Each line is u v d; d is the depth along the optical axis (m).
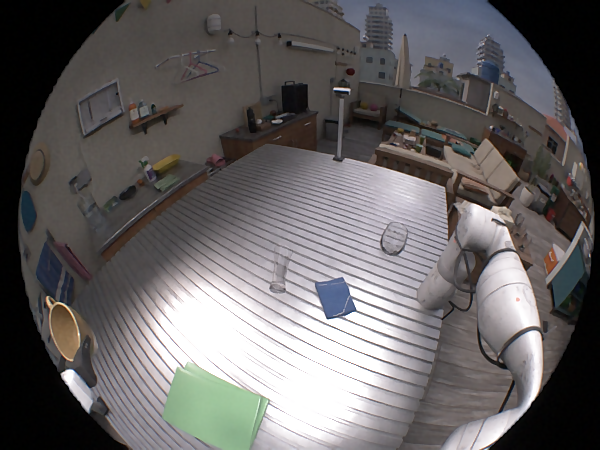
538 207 2.022
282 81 2.214
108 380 0.269
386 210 0.826
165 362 0.389
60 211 0.628
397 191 0.933
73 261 0.654
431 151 3.526
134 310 0.481
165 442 0.194
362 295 0.550
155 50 0.819
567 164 1.714
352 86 4.186
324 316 0.509
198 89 1.353
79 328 0.117
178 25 0.821
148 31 0.647
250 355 0.428
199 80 1.314
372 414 0.306
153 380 0.331
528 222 1.902
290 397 0.360
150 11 0.502
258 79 1.879
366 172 1.068
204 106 1.493
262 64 1.811
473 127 3.540
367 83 4.361
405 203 0.862
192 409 0.282
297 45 1.991
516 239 1.056
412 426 0.668
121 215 0.903
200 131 1.579
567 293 0.594
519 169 2.944
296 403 0.341
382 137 3.686
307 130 2.351
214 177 1.082
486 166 1.997
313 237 0.723
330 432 0.289
